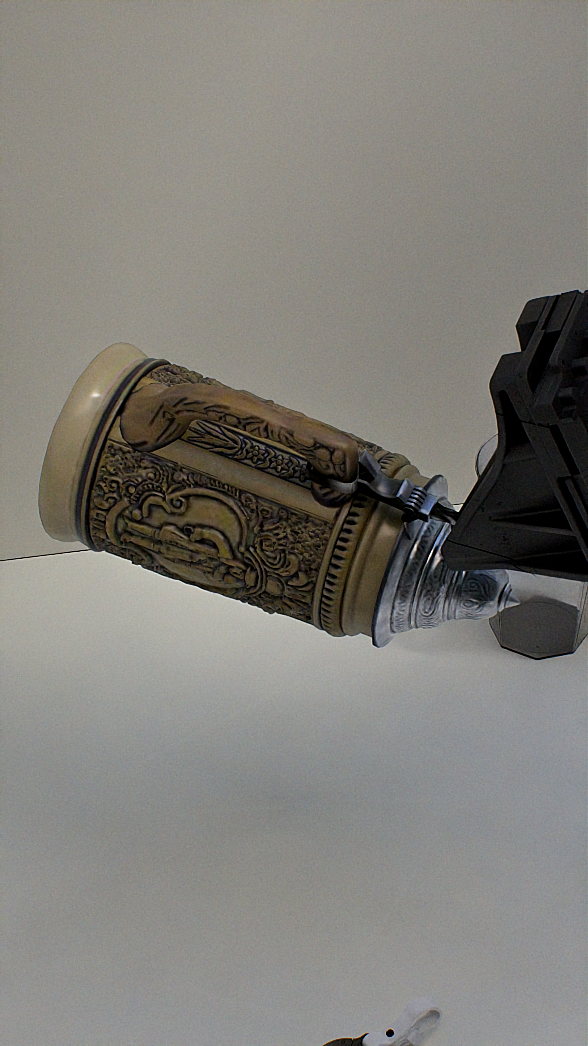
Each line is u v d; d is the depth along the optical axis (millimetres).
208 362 1404
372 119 1327
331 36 1291
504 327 1430
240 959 1207
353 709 1354
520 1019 1175
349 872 1254
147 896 1241
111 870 1256
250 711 1354
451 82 1322
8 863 1261
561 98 1342
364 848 1268
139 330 1381
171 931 1222
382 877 1251
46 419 1406
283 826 1281
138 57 1277
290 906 1235
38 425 1408
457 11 1297
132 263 1353
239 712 1353
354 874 1253
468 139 1346
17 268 1341
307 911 1232
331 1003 1184
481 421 1469
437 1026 1172
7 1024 1174
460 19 1300
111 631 1410
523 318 954
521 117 1344
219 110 1305
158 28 1269
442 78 1320
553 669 1380
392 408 1450
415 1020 1148
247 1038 1166
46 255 1339
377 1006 1182
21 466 1423
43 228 1329
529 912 1231
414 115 1331
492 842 1271
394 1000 1185
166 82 1289
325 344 1412
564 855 1263
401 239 1378
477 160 1356
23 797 1300
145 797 1299
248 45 1285
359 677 1376
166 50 1278
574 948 1211
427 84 1320
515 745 1330
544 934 1219
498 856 1263
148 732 1340
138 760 1322
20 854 1266
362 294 1396
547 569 982
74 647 1398
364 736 1337
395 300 1403
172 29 1271
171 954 1210
